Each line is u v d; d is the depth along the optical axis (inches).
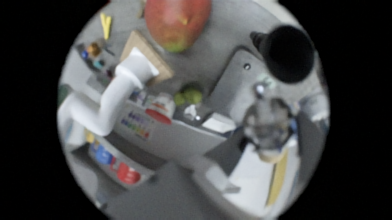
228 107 11.98
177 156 17.89
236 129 21.58
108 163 8.86
